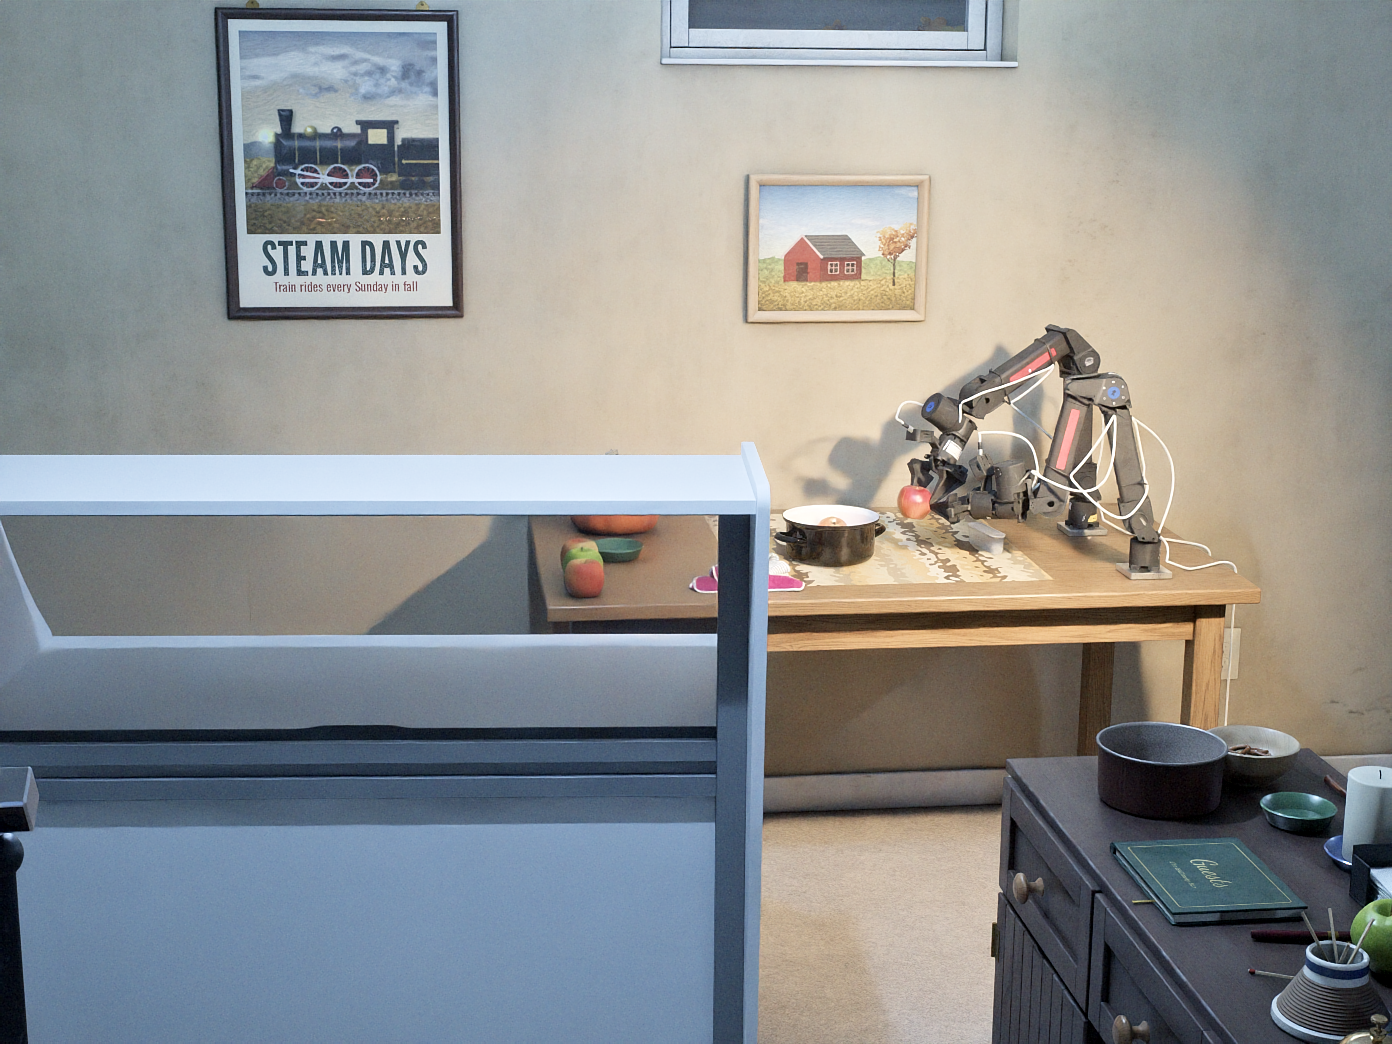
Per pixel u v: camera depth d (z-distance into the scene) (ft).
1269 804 8.062
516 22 14.293
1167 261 15.286
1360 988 6.208
